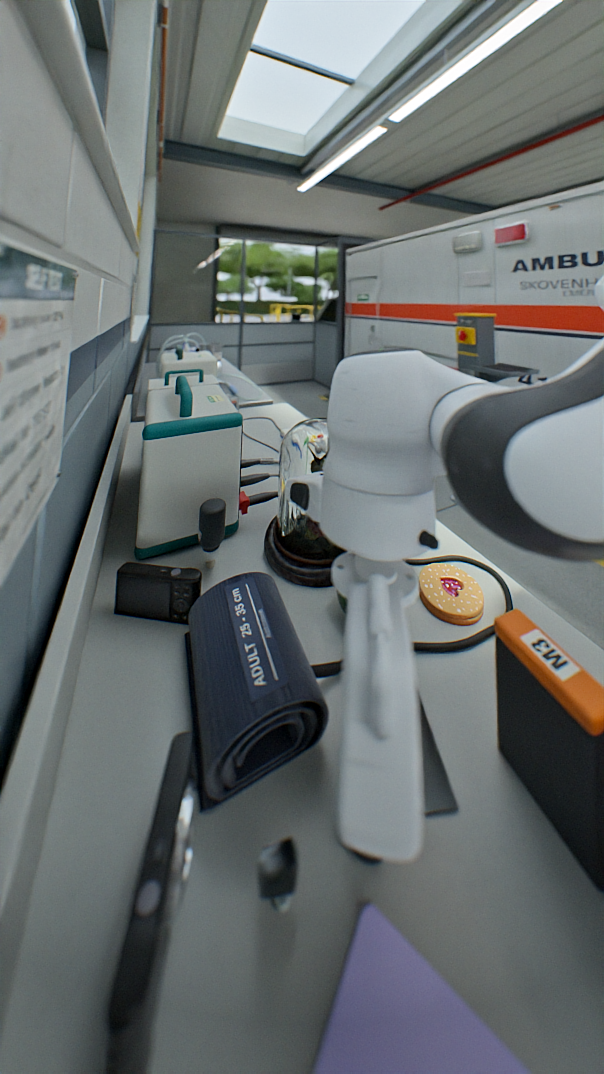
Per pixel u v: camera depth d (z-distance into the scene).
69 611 0.277
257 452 0.740
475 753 0.248
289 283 26.772
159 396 0.578
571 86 2.421
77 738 0.254
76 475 0.383
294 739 0.248
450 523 1.498
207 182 4.476
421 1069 0.145
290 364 4.075
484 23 1.886
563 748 0.209
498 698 0.251
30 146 0.195
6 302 0.160
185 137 3.208
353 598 0.209
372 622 0.175
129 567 0.364
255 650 0.280
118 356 0.804
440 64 2.213
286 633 0.301
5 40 0.158
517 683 0.238
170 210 5.886
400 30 2.187
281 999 0.160
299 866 0.198
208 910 0.183
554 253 1.791
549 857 0.202
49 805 0.216
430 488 0.245
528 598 0.380
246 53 2.106
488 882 0.193
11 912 0.152
